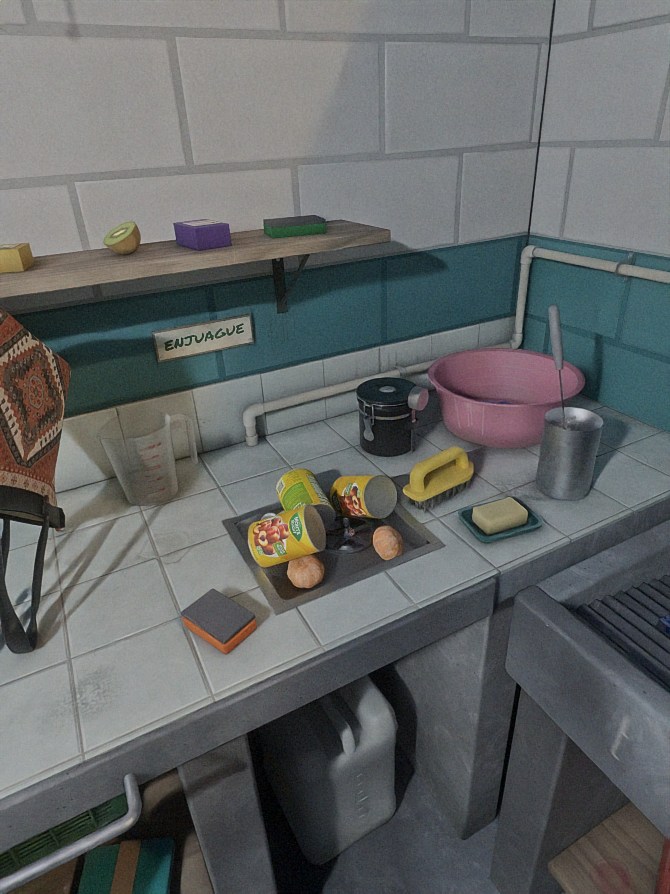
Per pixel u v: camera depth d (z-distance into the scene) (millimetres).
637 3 1049
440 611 811
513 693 1114
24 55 834
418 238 1274
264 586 855
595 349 1333
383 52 1074
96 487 1126
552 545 910
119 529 1001
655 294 1165
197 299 1099
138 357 1091
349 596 832
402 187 1205
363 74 1072
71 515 1045
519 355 1353
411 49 1094
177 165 988
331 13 1002
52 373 883
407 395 1133
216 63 953
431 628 818
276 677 713
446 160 1227
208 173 1017
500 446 1182
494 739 1158
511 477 1090
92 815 1041
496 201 1332
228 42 948
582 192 1254
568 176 1277
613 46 1110
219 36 940
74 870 1004
